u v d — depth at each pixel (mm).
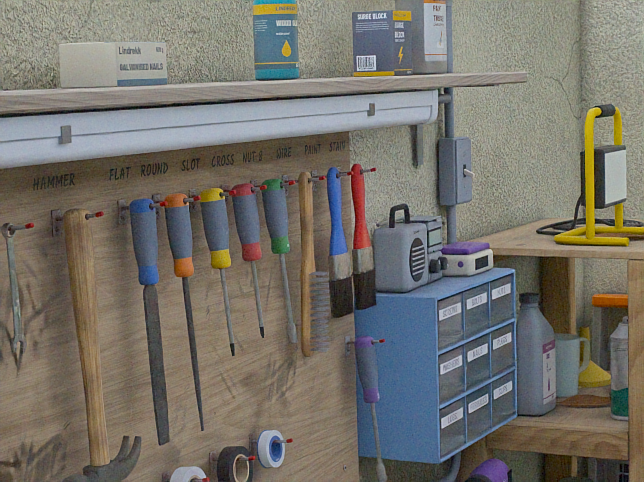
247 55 2204
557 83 3407
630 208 3537
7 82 1727
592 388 3140
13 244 1626
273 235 2124
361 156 2540
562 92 3441
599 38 3526
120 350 1867
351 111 2139
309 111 2029
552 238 2938
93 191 1811
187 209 1911
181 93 1725
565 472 3344
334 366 2379
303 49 2354
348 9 2478
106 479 1753
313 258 2221
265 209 2123
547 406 2921
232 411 2108
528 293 2907
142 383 1911
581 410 2944
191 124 1773
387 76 2278
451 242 2830
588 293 3604
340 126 2122
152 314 1855
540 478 3367
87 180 1800
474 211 2989
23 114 1593
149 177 1914
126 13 1932
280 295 2220
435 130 2806
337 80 2067
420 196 2753
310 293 2216
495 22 3057
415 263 2499
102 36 1889
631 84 3502
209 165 2040
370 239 2578
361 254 2347
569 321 3303
